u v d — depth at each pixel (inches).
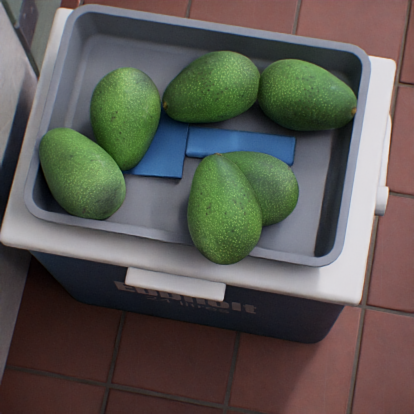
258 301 43.51
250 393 51.55
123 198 39.30
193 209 36.68
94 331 52.70
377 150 41.23
